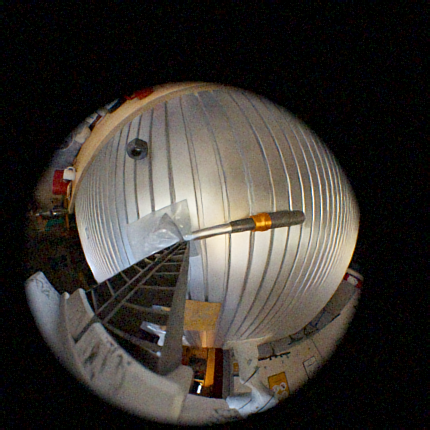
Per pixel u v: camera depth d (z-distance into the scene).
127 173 0.107
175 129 0.057
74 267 2.103
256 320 0.187
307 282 0.105
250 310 0.175
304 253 0.091
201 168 0.091
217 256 0.138
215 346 0.361
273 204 0.088
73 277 1.847
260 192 0.086
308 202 0.056
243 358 0.195
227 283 0.158
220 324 0.220
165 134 0.064
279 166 0.054
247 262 0.142
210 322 0.211
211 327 0.233
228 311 0.186
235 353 0.253
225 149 0.069
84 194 0.148
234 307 0.176
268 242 0.110
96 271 0.327
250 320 0.191
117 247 0.193
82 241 0.280
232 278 0.148
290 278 0.118
